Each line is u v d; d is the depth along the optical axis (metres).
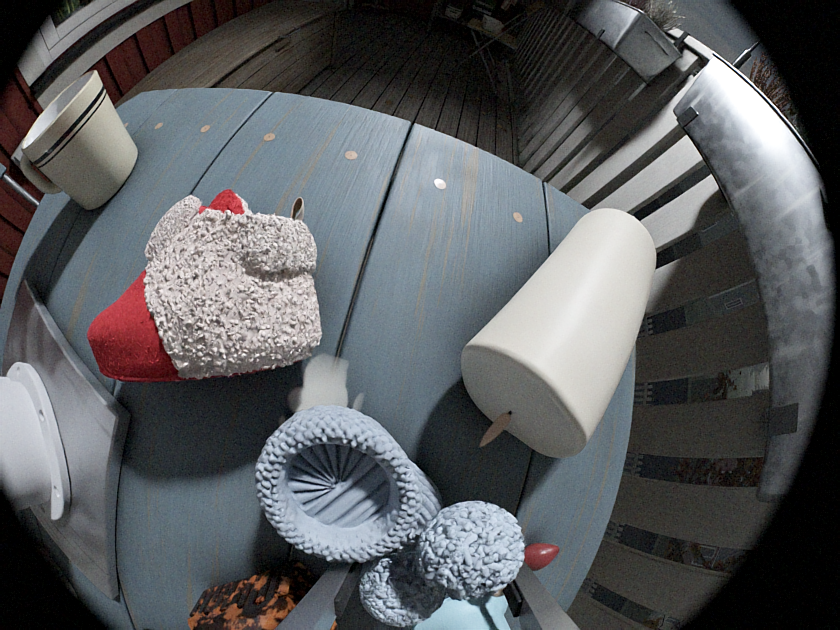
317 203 0.156
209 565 0.071
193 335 0.069
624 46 0.284
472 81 1.574
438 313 0.151
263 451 0.062
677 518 0.134
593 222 0.134
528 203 0.199
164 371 0.068
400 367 0.137
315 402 0.122
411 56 1.532
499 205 0.189
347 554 0.054
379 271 0.151
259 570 0.080
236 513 0.091
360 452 0.076
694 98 0.140
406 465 0.068
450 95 1.415
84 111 0.056
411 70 1.441
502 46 1.978
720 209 0.211
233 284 0.077
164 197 0.133
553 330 0.087
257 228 0.081
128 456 0.081
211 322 0.072
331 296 0.141
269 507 0.055
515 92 1.521
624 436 0.155
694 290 0.271
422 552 0.052
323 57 1.109
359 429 0.069
